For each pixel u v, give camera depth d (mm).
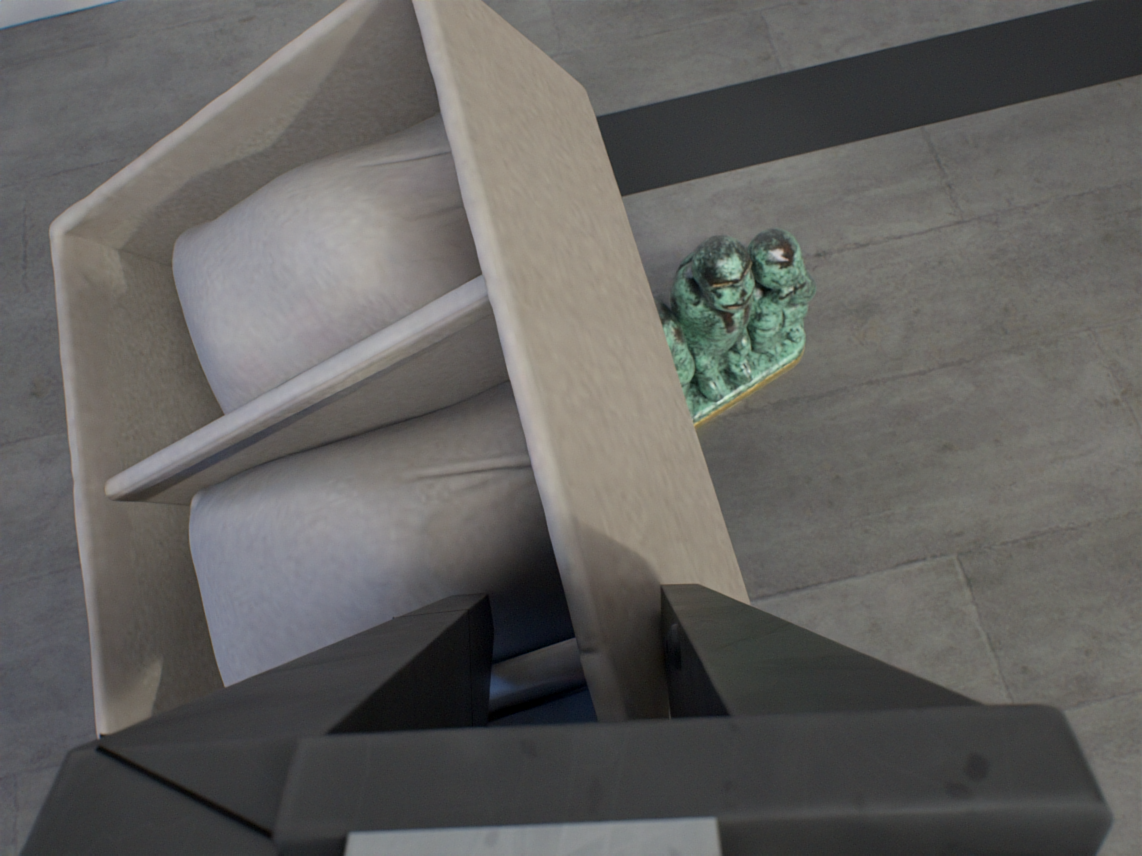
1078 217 343
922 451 317
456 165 176
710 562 194
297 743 63
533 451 157
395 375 198
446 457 182
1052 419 317
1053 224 343
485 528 171
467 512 172
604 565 156
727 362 315
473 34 197
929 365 328
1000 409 320
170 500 234
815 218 352
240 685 91
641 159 368
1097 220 342
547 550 173
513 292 167
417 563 167
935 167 356
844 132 365
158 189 234
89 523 215
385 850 57
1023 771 58
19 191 388
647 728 62
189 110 395
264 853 62
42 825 64
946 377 326
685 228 355
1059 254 339
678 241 354
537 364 164
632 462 181
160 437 242
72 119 399
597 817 58
